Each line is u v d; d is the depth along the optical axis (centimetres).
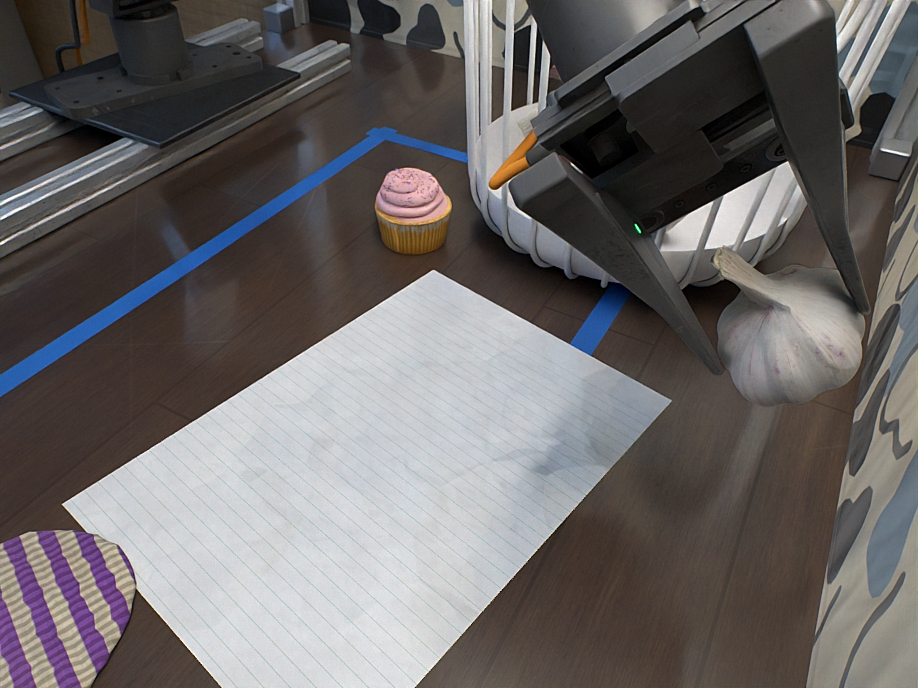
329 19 96.1
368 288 53.7
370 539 37.4
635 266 26.5
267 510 38.6
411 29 90.8
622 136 27.5
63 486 39.6
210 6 121.8
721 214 61.8
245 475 40.3
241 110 71.7
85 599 34.3
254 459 41.2
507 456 41.9
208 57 74.8
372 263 56.1
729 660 33.3
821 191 24.0
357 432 42.9
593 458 41.9
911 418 32.3
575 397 45.6
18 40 146.1
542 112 24.3
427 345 49.0
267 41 91.8
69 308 51.0
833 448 43.1
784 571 36.8
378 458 41.5
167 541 37.1
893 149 67.1
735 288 54.9
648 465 41.7
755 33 20.3
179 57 69.3
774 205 59.6
